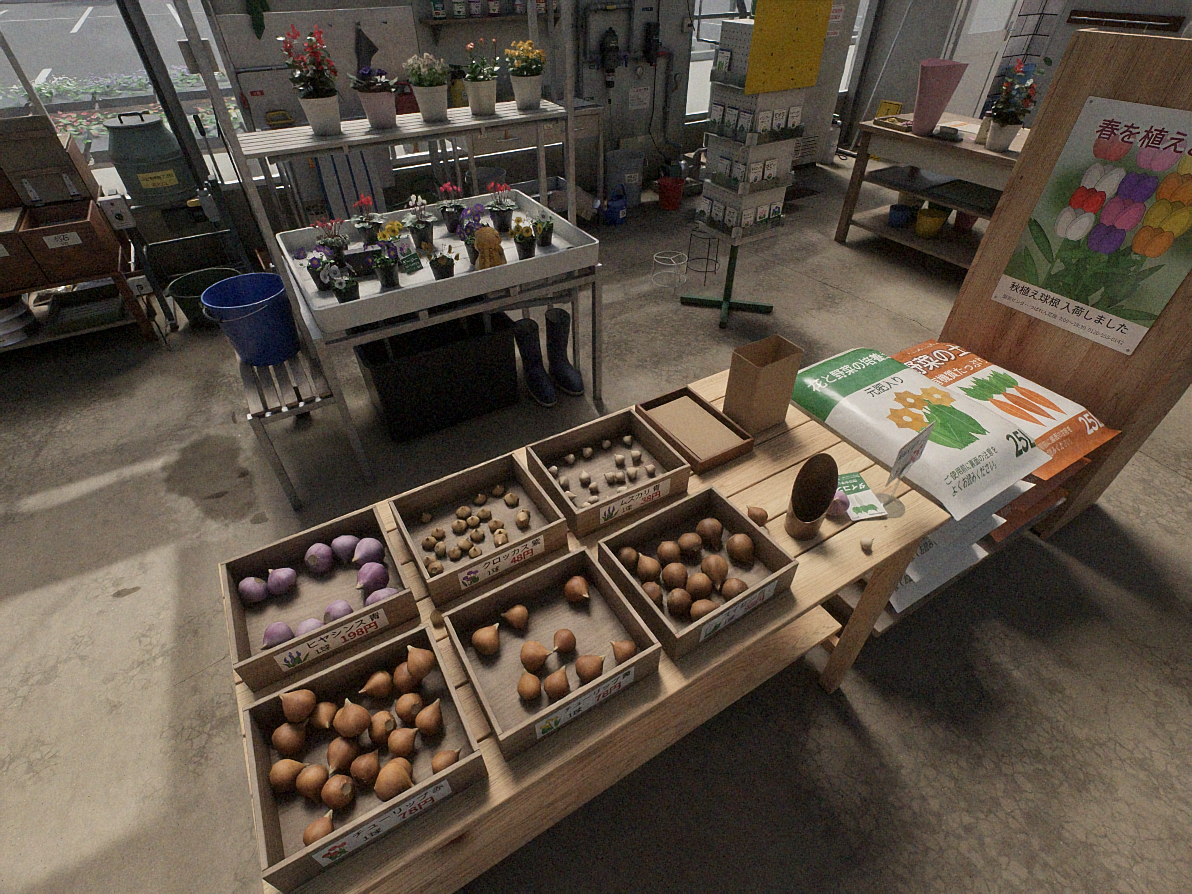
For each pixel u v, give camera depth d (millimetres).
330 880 723
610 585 967
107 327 3021
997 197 3497
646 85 4610
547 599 1024
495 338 2439
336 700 888
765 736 1567
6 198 2829
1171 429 2549
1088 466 1870
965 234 3847
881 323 3274
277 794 790
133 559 2030
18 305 2871
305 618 997
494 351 2475
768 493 1231
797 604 1024
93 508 2216
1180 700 1637
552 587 1037
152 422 2617
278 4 3221
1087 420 1676
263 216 1830
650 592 988
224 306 2120
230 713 1620
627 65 4440
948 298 3502
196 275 3369
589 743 846
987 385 1780
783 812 1430
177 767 1514
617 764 1328
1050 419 1652
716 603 976
